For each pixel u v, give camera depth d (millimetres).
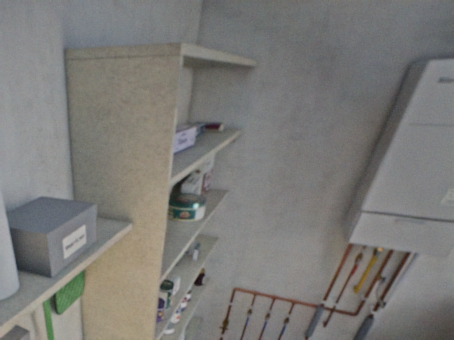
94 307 1292
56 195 984
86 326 1373
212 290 2419
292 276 2107
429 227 1446
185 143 1295
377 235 1547
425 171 1357
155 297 1132
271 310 2294
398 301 1912
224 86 1741
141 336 1261
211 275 2358
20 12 699
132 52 778
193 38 1631
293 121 1690
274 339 2404
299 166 1780
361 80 1502
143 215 988
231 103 1767
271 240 2047
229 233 2141
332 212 1825
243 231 2095
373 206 1496
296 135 1715
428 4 1307
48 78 824
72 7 831
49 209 788
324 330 2201
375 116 1545
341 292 1951
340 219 1825
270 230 2019
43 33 770
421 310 1884
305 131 1690
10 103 740
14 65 722
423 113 1272
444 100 1231
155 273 1079
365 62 1467
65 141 952
